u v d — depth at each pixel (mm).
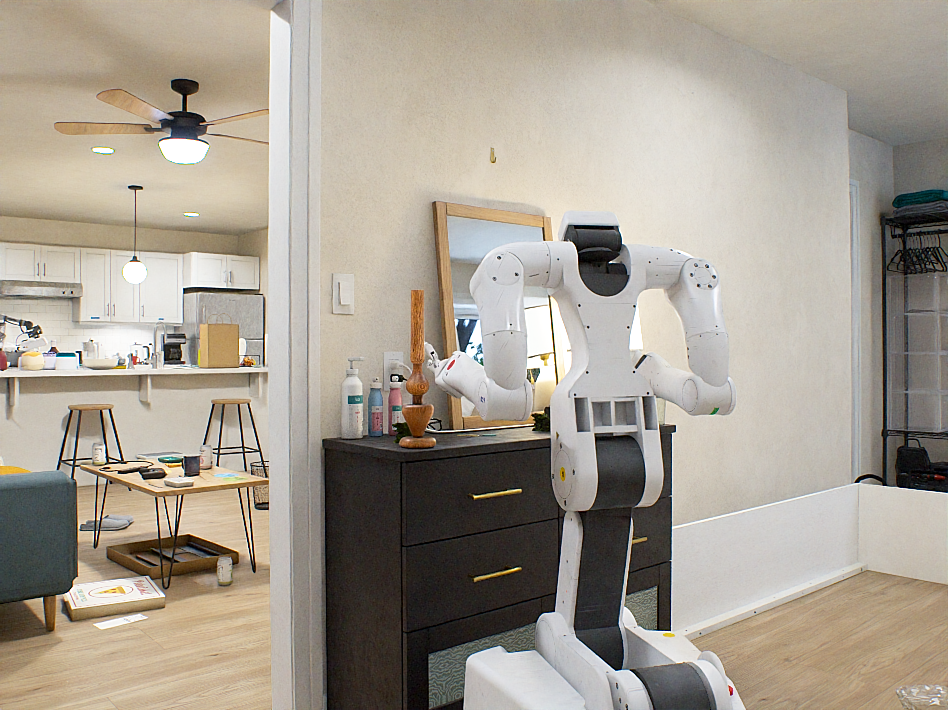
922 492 3695
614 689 1492
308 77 2251
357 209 2363
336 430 2314
